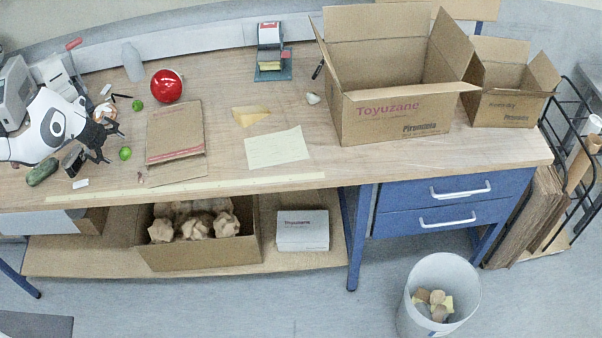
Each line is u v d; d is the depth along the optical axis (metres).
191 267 1.691
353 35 1.173
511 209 1.388
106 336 1.726
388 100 1.063
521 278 1.768
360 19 1.137
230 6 1.460
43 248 1.806
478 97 1.132
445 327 1.323
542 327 1.582
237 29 1.470
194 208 1.752
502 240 1.564
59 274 1.708
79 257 1.768
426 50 1.240
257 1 1.453
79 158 1.190
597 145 1.309
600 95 1.518
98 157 1.126
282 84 1.392
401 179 1.134
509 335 1.591
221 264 1.689
